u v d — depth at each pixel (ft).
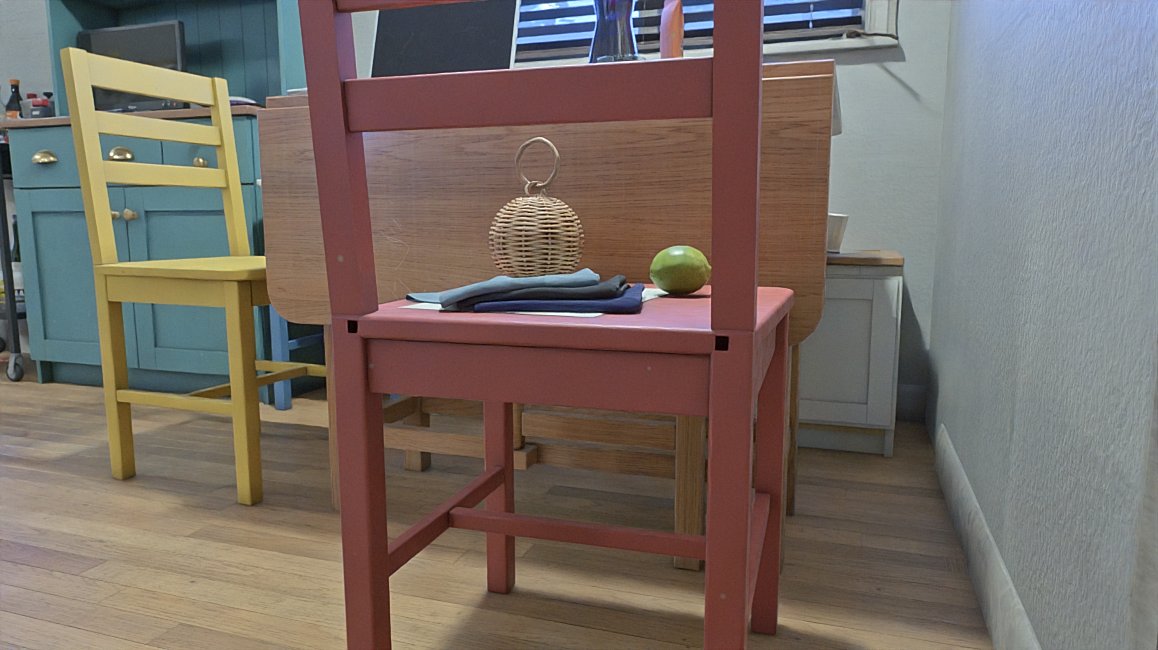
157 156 7.538
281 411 7.309
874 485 5.240
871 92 6.674
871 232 6.822
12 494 5.106
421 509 4.825
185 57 8.340
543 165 3.756
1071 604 2.343
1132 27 2.050
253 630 3.406
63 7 8.628
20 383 8.593
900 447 6.110
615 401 2.180
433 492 5.126
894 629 3.401
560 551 4.209
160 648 3.264
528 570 3.982
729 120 1.919
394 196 4.053
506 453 3.629
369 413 2.429
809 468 5.600
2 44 9.998
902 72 6.574
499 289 2.427
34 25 9.772
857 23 6.785
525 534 2.993
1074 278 2.473
